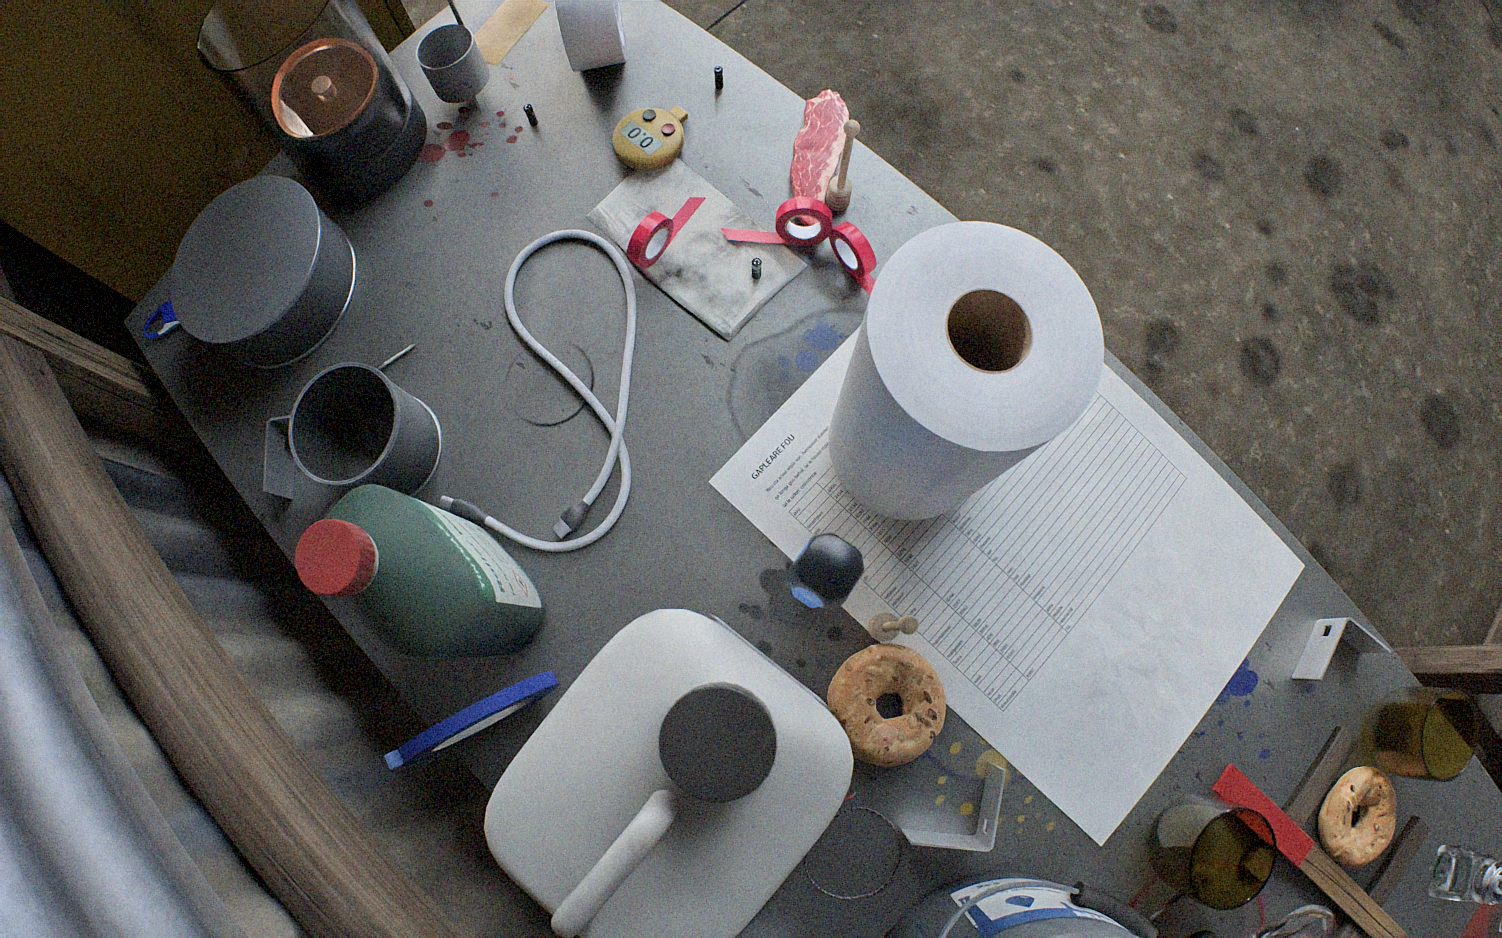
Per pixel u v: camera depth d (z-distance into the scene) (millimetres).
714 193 644
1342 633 571
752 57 1581
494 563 505
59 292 739
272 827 380
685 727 313
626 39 677
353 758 617
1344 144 1568
